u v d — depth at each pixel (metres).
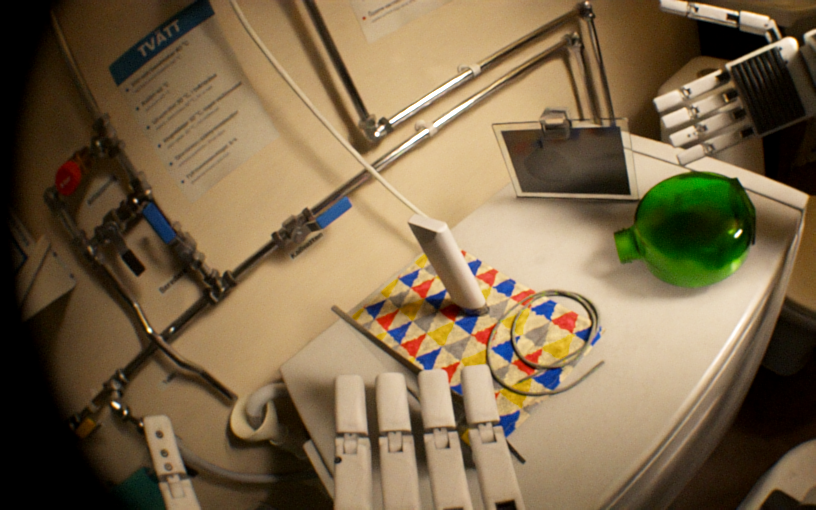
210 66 0.414
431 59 0.599
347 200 0.519
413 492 0.141
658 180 0.546
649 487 0.384
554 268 0.494
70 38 0.276
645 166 0.577
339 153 0.561
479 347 0.438
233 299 0.519
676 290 0.412
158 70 0.372
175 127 0.408
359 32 0.520
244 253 0.514
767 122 0.345
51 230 0.316
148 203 0.383
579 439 0.329
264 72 0.461
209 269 0.457
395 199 0.639
